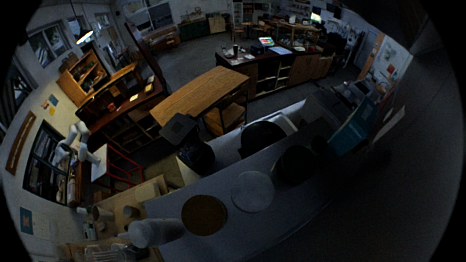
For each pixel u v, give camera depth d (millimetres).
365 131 165
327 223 169
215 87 1288
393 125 228
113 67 2786
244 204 193
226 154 989
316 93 825
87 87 1387
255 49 1748
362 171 242
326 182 310
